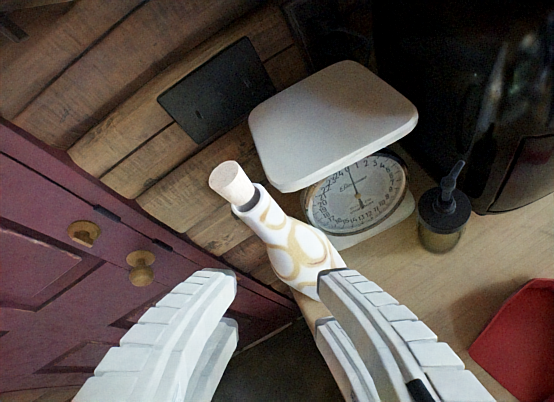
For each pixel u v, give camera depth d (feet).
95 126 1.202
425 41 0.778
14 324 1.751
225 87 1.272
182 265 2.050
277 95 1.176
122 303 2.093
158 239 1.746
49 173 1.151
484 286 0.983
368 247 1.309
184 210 1.741
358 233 1.288
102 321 2.163
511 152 0.734
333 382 3.354
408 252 1.206
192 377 0.306
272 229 0.745
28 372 2.277
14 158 1.057
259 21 1.146
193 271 2.161
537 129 0.640
